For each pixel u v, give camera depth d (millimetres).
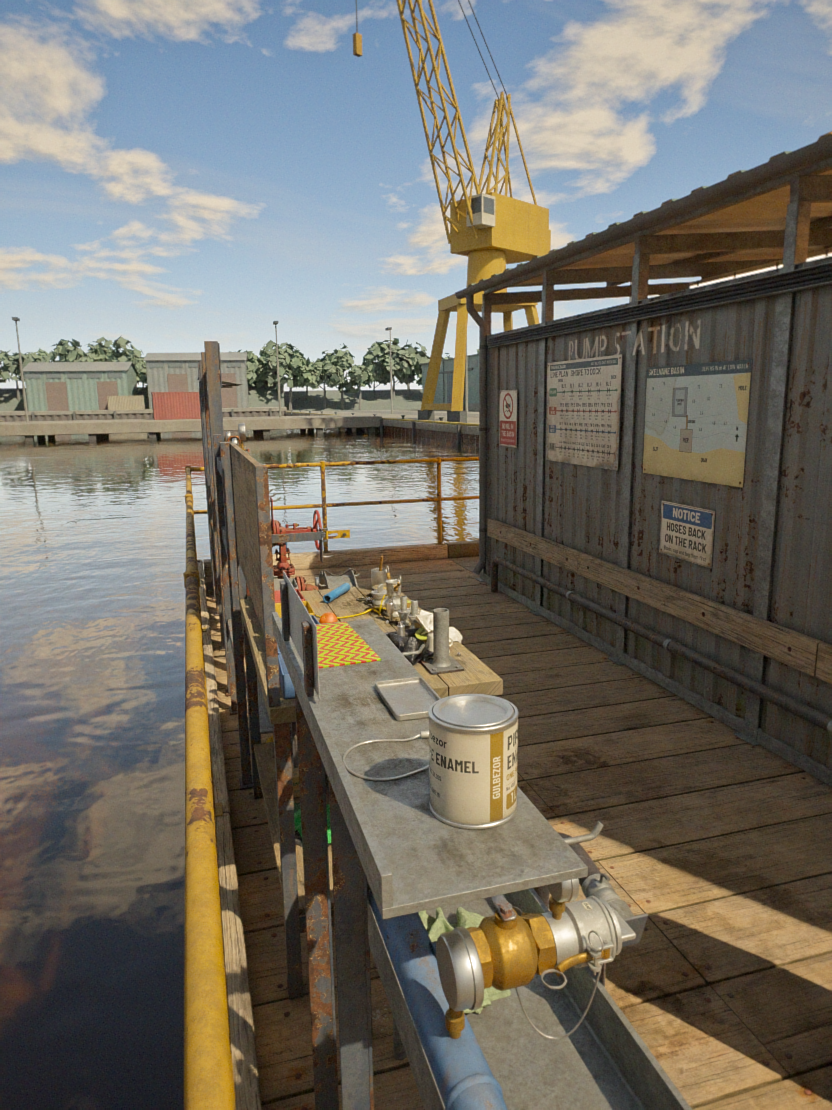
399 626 2426
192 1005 760
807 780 3323
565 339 5256
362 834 852
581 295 6846
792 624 3435
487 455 6767
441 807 931
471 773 902
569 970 1550
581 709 4134
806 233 3252
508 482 6401
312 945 1525
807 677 3353
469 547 8158
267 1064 1935
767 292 3385
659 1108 1256
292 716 1976
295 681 1384
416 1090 1855
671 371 4121
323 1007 1559
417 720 1233
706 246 4463
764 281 3389
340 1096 1842
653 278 5711
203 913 891
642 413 4420
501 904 1017
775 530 3497
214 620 5920
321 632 1706
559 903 1027
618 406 4651
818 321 3173
